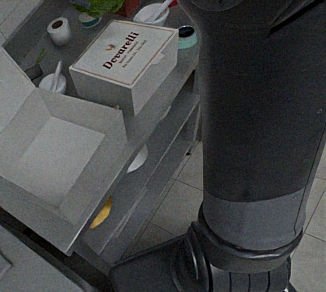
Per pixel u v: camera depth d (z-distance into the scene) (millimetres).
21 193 716
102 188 664
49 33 951
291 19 152
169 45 666
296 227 277
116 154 673
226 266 349
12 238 692
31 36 999
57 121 816
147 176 1035
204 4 162
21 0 929
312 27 143
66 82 822
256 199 247
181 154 1400
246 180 236
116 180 675
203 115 235
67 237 639
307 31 145
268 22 145
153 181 1389
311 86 166
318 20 141
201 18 172
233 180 245
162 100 716
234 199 261
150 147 1085
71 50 946
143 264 625
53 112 803
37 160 776
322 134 198
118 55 697
